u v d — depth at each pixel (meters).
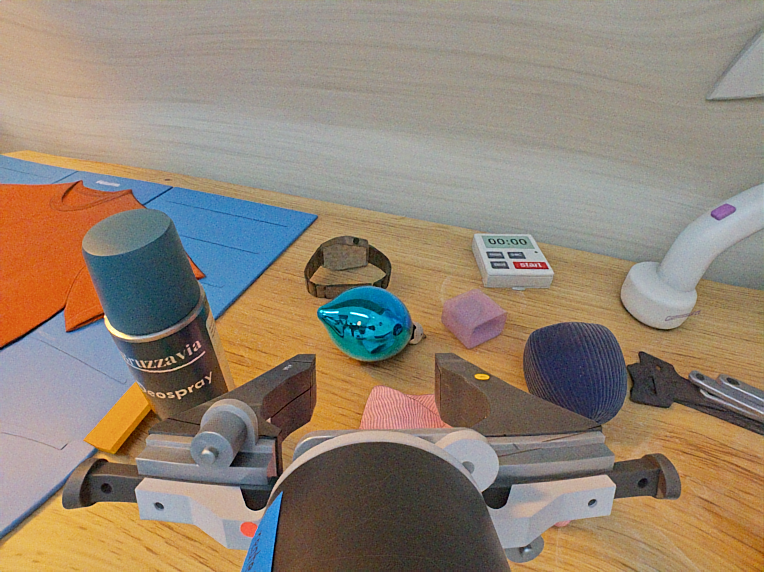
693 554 0.204
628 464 0.111
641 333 0.338
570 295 0.379
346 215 0.493
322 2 0.396
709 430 0.259
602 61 0.343
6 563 0.200
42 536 0.204
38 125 0.656
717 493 0.227
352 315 0.269
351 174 0.505
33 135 0.677
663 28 0.313
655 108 0.348
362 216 0.492
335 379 0.294
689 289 0.327
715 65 0.317
